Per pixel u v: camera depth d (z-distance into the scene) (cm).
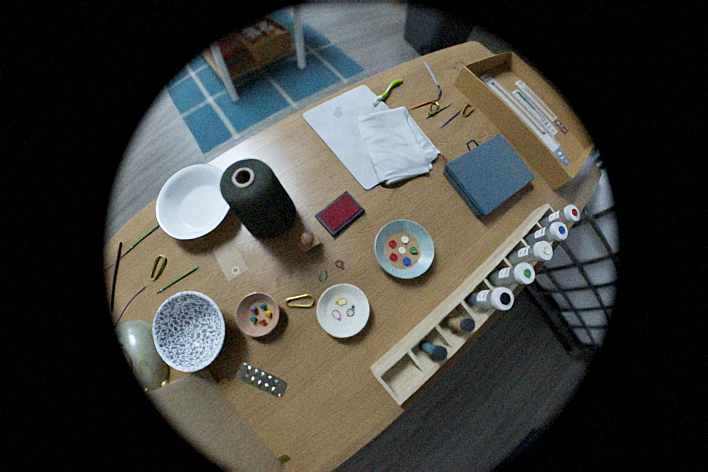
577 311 116.5
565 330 135.9
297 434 41.6
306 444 41.4
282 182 53.2
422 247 52.3
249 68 149.7
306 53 178.9
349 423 43.2
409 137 57.6
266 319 45.6
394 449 120.1
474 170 56.0
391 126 57.7
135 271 44.7
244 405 41.8
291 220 47.9
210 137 150.7
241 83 164.5
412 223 51.7
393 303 49.7
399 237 52.7
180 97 156.5
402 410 44.9
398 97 63.2
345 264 50.5
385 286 50.4
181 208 48.8
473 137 63.0
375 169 54.8
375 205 54.5
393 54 190.1
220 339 39.0
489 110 63.5
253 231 44.8
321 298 45.7
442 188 57.7
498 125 64.4
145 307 43.4
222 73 133.8
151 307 43.6
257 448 37.6
